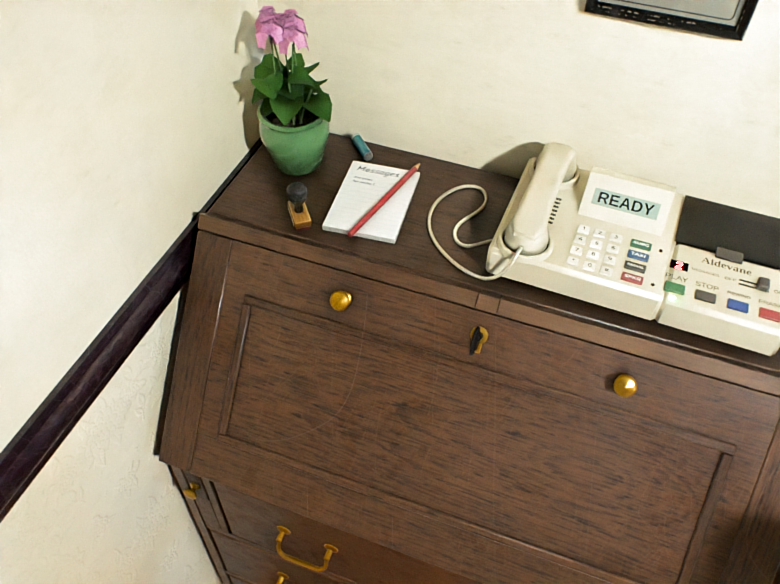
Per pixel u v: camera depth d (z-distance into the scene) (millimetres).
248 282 931
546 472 861
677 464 818
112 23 729
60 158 712
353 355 906
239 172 1014
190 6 844
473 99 969
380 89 1011
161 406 1038
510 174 1034
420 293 872
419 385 888
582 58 874
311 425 936
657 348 805
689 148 907
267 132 948
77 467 883
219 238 933
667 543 834
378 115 1044
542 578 881
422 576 1000
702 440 803
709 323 801
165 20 808
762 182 904
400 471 912
